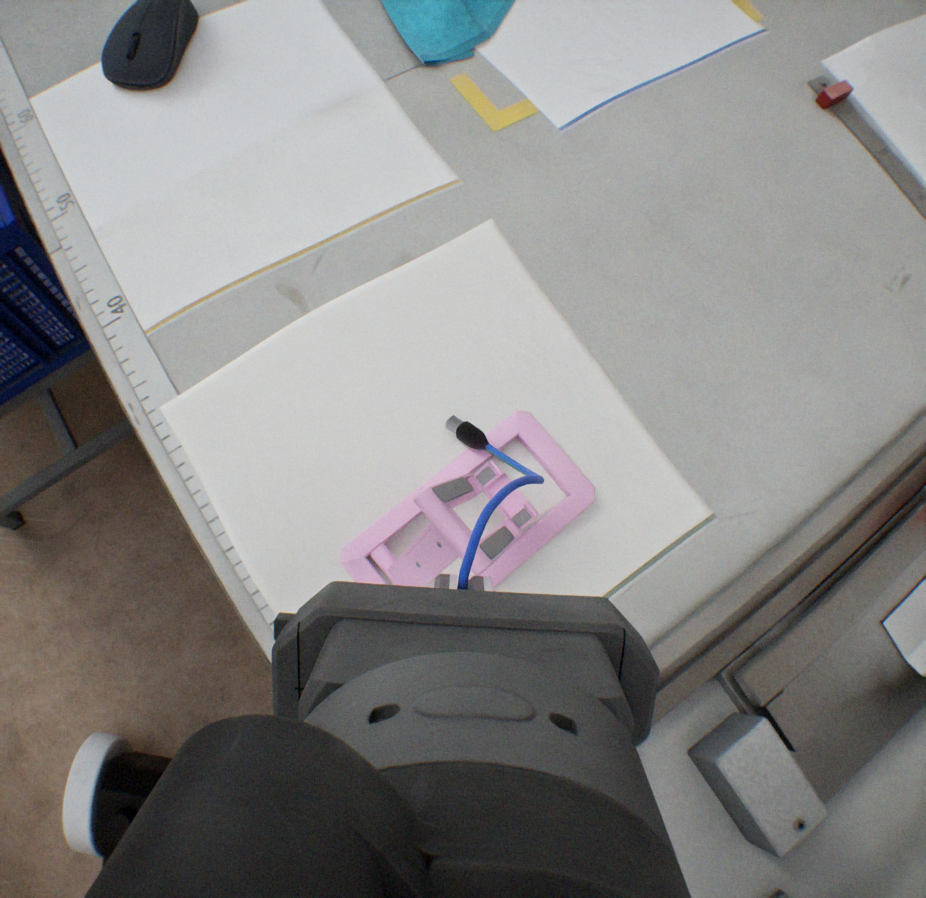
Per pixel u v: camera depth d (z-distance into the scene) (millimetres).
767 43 563
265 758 84
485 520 298
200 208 469
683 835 386
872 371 481
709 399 463
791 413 465
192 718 1152
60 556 1203
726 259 493
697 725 405
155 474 1259
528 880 88
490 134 505
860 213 519
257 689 1176
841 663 410
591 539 429
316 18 524
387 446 433
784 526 443
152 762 1010
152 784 942
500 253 475
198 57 505
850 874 385
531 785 108
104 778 932
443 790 105
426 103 508
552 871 89
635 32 548
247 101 496
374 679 148
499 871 88
